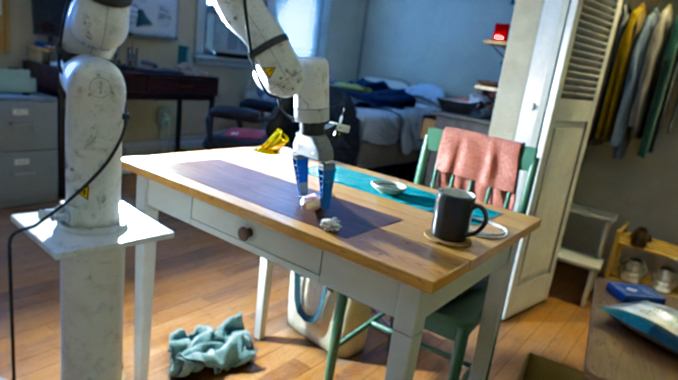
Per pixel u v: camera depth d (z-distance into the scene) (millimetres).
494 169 1718
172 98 3712
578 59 2178
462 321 1366
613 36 2348
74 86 884
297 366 1853
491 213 1341
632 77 2475
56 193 3158
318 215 1135
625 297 1084
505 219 1306
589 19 2165
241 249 2822
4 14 3195
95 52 992
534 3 2480
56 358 1720
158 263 2519
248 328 2055
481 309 1447
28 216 1000
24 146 2945
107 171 951
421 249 1014
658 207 2960
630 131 2615
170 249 2699
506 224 1263
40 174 3055
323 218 1119
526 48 2529
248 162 1547
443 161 1798
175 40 4111
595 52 2306
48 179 3099
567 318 2521
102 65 897
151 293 1508
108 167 950
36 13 3156
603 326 970
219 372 1753
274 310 2222
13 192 2961
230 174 1379
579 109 2317
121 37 915
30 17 3323
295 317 2062
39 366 1670
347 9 5819
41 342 1793
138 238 966
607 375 805
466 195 1096
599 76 2364
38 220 987
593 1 2119
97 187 947
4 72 2907
